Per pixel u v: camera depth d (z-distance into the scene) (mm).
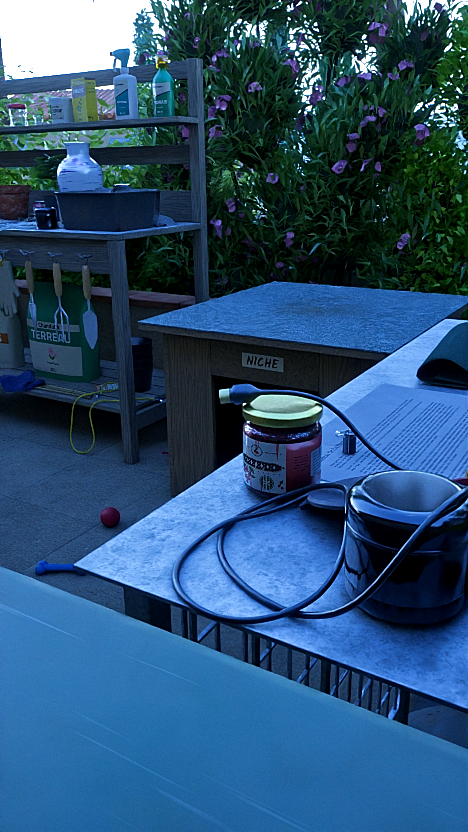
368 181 2988
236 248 3456
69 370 2916
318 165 2944
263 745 175
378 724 181
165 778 166
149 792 162
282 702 189
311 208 2998
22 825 155
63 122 2818
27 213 3060
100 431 2932
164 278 3808
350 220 3093
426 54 3014
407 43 2977
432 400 803
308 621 418
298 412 542
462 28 2703
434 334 1119
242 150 3190
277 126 3252
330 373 1801
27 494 2370
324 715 184
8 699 192
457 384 852
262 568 474
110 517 2116
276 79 3071
